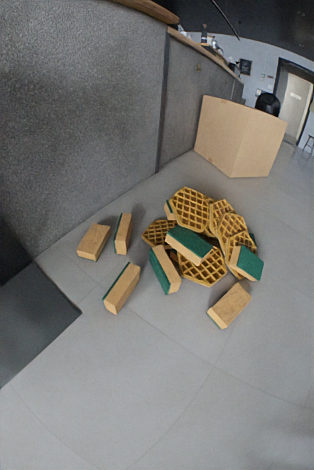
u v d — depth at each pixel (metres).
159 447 0.232
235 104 0.831
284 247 0.692
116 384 0.367
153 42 0.470
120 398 0.339
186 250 0.551
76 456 0.196
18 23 0.148
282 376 0.320
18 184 0.447
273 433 0.181
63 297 0.534
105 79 0.463
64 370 0.382
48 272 0.600
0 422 0.216
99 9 0.240
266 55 1.889
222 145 1.090
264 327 0.452
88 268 0.619
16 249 0.468
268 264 0.628
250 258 0.537
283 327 0.439
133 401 0.334
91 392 0.346
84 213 0.758
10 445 0.165
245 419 0.254
